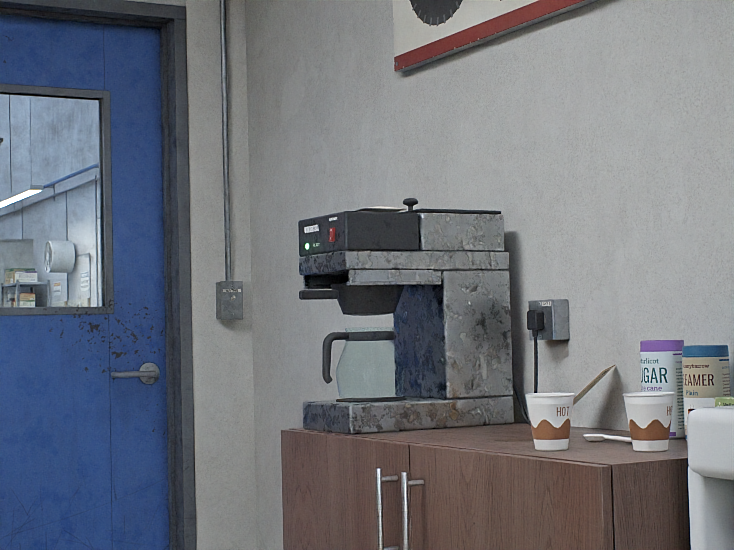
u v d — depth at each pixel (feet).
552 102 9.186
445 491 7.543
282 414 13.017
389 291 9.063
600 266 8.728
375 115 11.383
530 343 9.411
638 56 8.398
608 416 8.656
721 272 7.756
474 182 10.039
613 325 8.612
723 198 7.742
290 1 12.861
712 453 6.155
